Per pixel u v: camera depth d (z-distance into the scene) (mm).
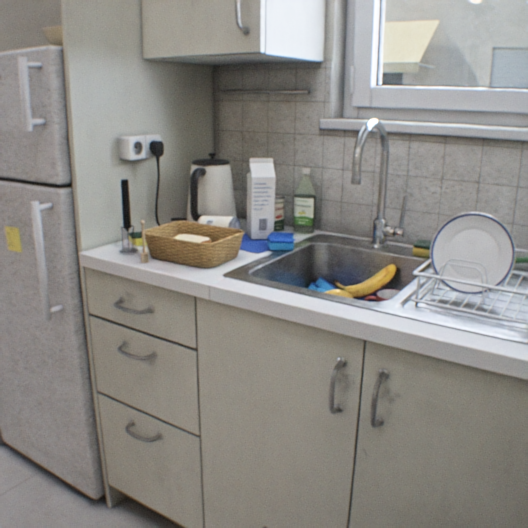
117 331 1458
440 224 1490
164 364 1381
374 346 1029
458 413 963
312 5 1464
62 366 1596
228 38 1343
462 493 995
